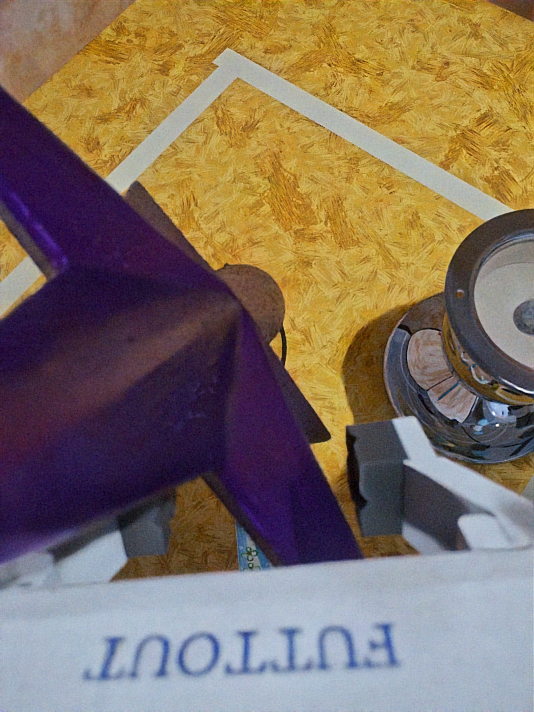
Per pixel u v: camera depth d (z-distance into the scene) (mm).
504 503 83
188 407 77
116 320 73
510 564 63
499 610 57
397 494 101
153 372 68
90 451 52
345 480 427
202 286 107
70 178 95
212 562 413
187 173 537
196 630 58
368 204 512
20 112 94
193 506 428
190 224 517
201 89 573
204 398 84
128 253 97
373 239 499
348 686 51
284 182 526
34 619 61
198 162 541
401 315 472
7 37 526
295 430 106
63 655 57
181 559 415
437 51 571
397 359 451
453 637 54
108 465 54
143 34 606
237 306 111
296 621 58
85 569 95
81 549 94
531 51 563
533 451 421
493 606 57
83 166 99
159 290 94
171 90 575
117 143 556
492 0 587
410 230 500
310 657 54
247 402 100
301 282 489
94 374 57
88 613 62
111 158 550
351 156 532
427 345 445
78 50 602
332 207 513
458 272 318
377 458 99
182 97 571
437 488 91
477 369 344
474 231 327
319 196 518
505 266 350
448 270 319
